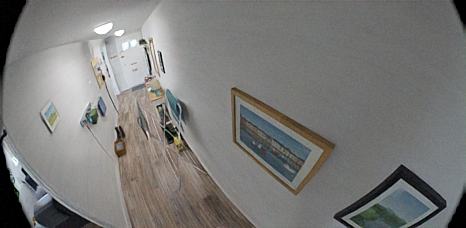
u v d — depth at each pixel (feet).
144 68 15.356
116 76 13.062
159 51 5.320
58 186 1.058
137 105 4.007
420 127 0.369
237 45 1.492
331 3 0.611
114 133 7.770
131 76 14.560
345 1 0.534
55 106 1.929
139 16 4.824
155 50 6.514
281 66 1.165
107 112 7.683
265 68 1.319
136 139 8.011
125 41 12.035
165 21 3.391
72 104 3.164
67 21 1.021
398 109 0.505
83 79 4.609
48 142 1.255
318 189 1.292
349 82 0.754
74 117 3.151
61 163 1.584
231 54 1.639
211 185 5.919
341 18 0.615
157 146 7.701
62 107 2.374
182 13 2.290
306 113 1.141
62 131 2.116
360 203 0.793
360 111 0.747
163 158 7.007
